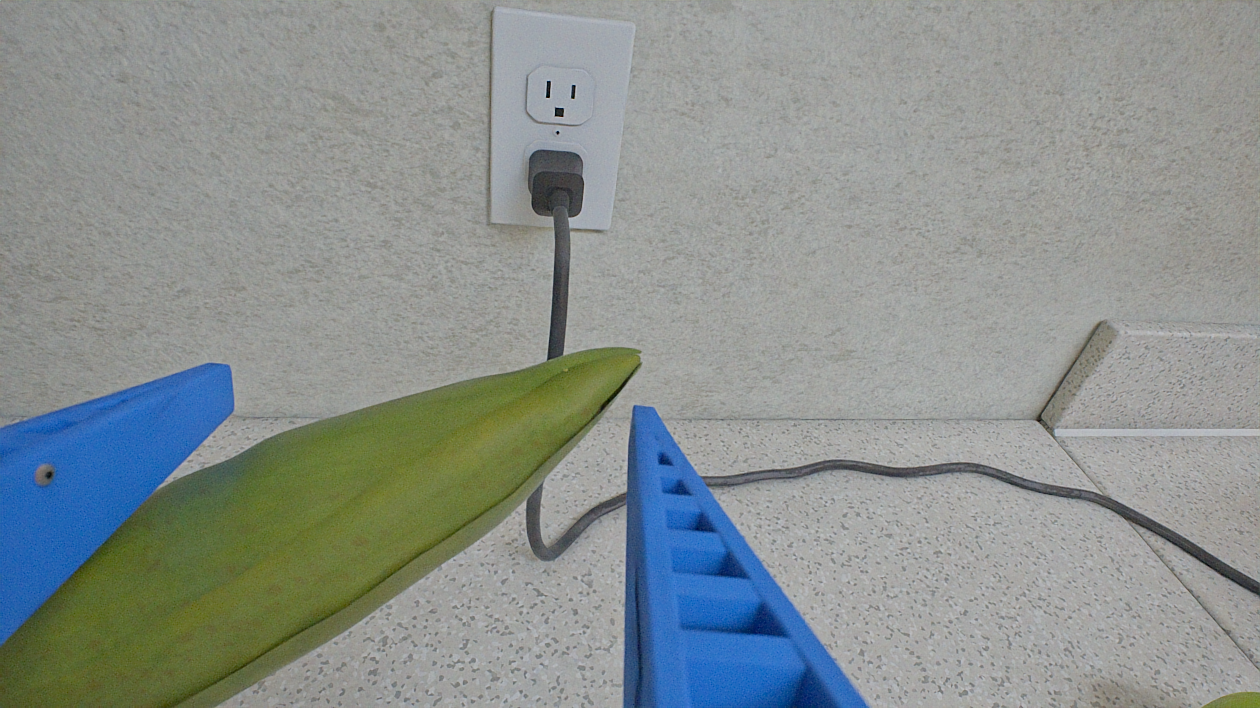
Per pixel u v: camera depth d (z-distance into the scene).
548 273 0.418
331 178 0.365
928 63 0.372
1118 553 0.451
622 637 0.356
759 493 0.452
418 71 0.339
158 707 0.097
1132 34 0.378
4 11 0.300
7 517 0.077
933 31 0.362
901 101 0.383
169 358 0.417
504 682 0.329
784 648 0.061
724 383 0.494
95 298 0.387
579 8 0.331
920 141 0.400
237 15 0.313
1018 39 0.371
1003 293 0.479
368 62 0.333
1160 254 0.478
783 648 0.061
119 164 0.345
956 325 0.491
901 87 0.378
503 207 0.382
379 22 0.323
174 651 0.095
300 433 0.108
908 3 0.351
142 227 0.366
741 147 0.386
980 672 0.368
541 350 0.453
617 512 0.423
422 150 0.362
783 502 0.448
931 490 0.476
